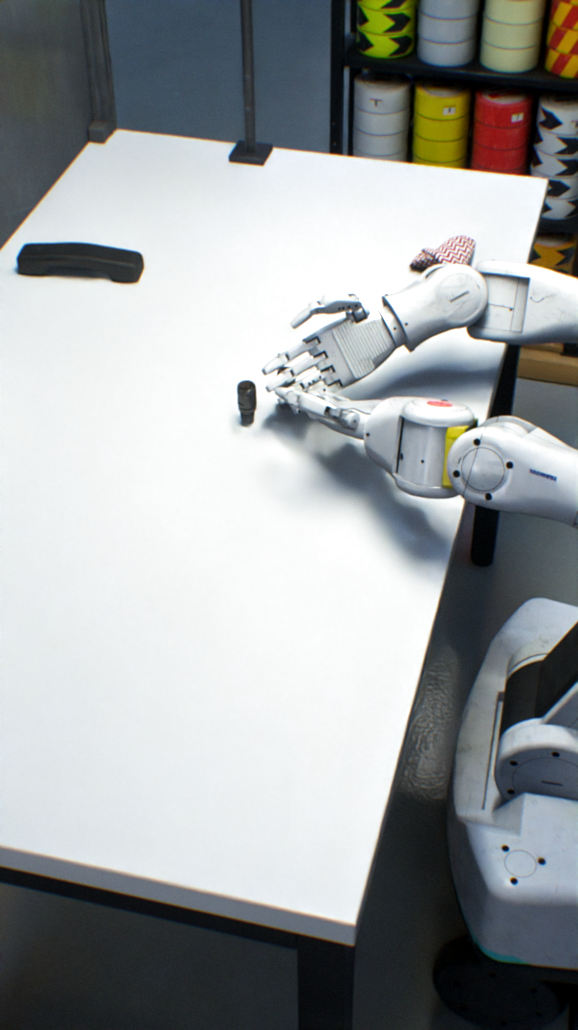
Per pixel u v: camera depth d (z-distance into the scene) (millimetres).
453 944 1876
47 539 1526
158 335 1834
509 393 2384
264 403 1718
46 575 1482
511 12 2662
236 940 2058
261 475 1610
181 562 1497
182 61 4498
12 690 1358
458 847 1825
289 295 1908
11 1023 1962
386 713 1333
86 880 1221
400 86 2861
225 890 1184
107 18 4771
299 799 1256
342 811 1246
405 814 2230
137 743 1306
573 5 2626
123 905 1253
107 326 1850
